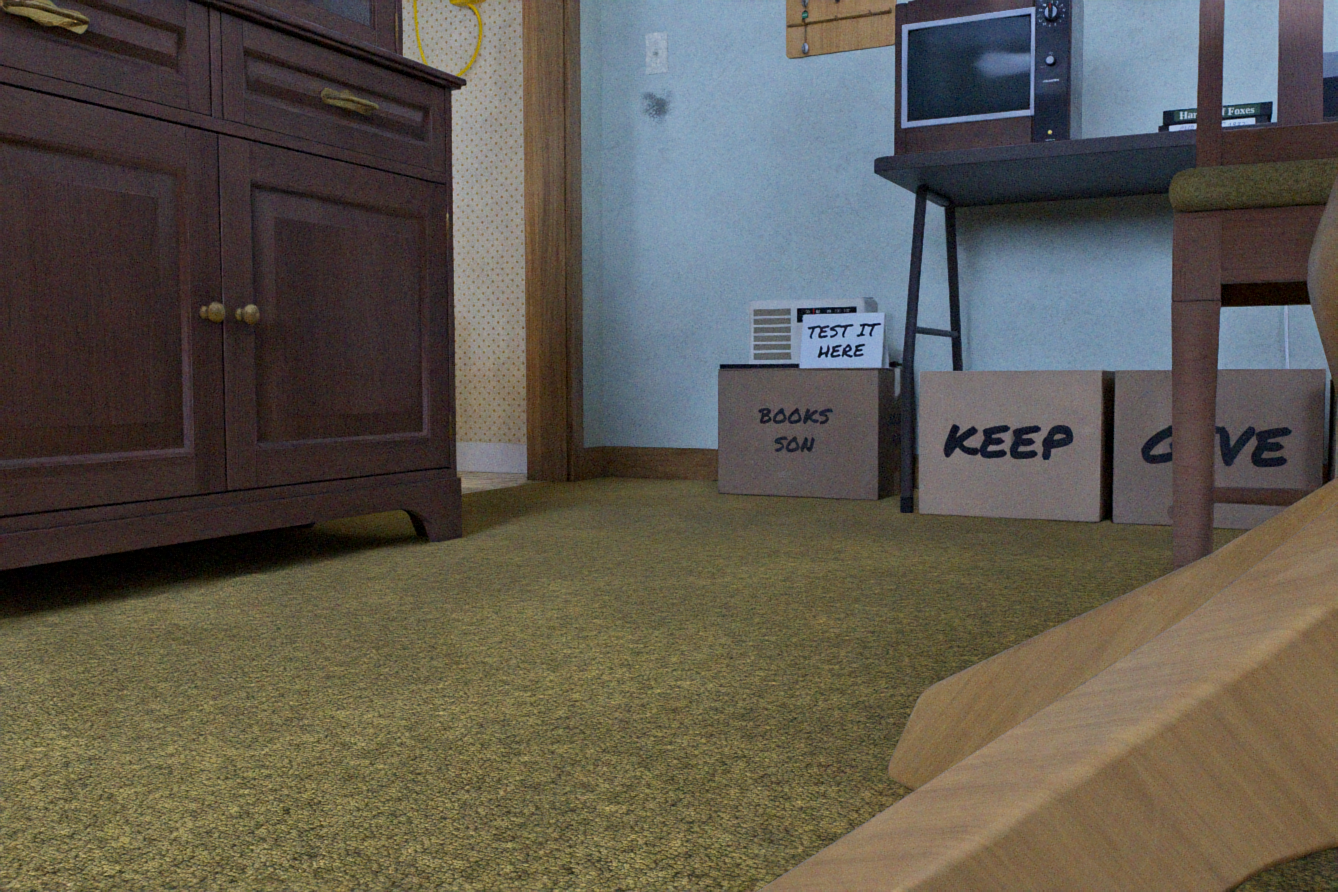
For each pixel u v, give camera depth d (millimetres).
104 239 1516
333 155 1877
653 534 2223
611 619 1441
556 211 3328
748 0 3266
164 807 813
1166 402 2303
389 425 2019
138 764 904
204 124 1651
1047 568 1812
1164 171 2495
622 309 3490
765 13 3246
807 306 2952
